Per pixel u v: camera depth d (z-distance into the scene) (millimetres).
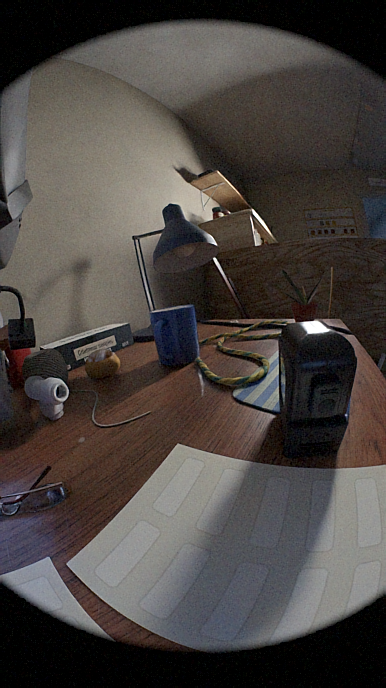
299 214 1807
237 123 860
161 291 815
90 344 386
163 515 74
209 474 104
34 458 103
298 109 550
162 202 770
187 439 142
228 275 1003
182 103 609
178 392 224
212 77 352
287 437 101
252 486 89
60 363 246
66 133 269
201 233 312
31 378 164
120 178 542
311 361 88
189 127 884
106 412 189
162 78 330
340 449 95
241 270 956
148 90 422
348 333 326
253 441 129
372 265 578
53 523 50
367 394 140
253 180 1913
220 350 358
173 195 834
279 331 431
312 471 86
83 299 506
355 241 599
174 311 281
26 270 336
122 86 300
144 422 170
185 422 166
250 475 97
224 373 259
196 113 736
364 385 156
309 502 66
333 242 663
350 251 627
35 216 318
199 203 1059
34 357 210
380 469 61
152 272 761
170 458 121
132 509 76
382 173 912
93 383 271
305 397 94
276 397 178
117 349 456
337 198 1456
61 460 110
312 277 764
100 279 553
